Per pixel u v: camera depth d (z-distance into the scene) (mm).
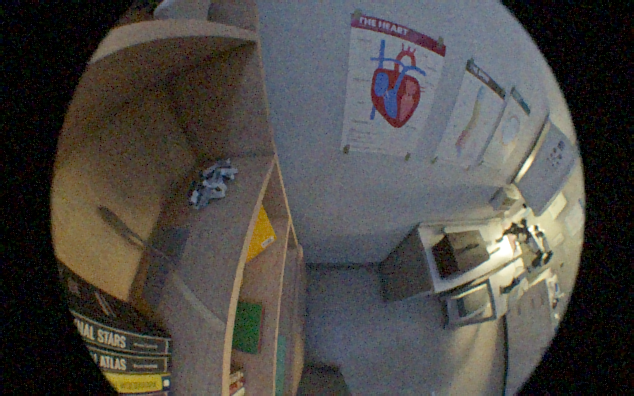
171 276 177
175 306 147
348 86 344
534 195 265
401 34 204
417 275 811
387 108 381
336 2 162
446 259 624
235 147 369
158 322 119
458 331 861
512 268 568
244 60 205
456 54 187
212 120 300
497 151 381
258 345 308
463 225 861
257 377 257
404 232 951
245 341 304
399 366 801
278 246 541
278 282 459
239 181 325
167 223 247
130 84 53
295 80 335
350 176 601
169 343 100
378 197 690
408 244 971
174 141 280
